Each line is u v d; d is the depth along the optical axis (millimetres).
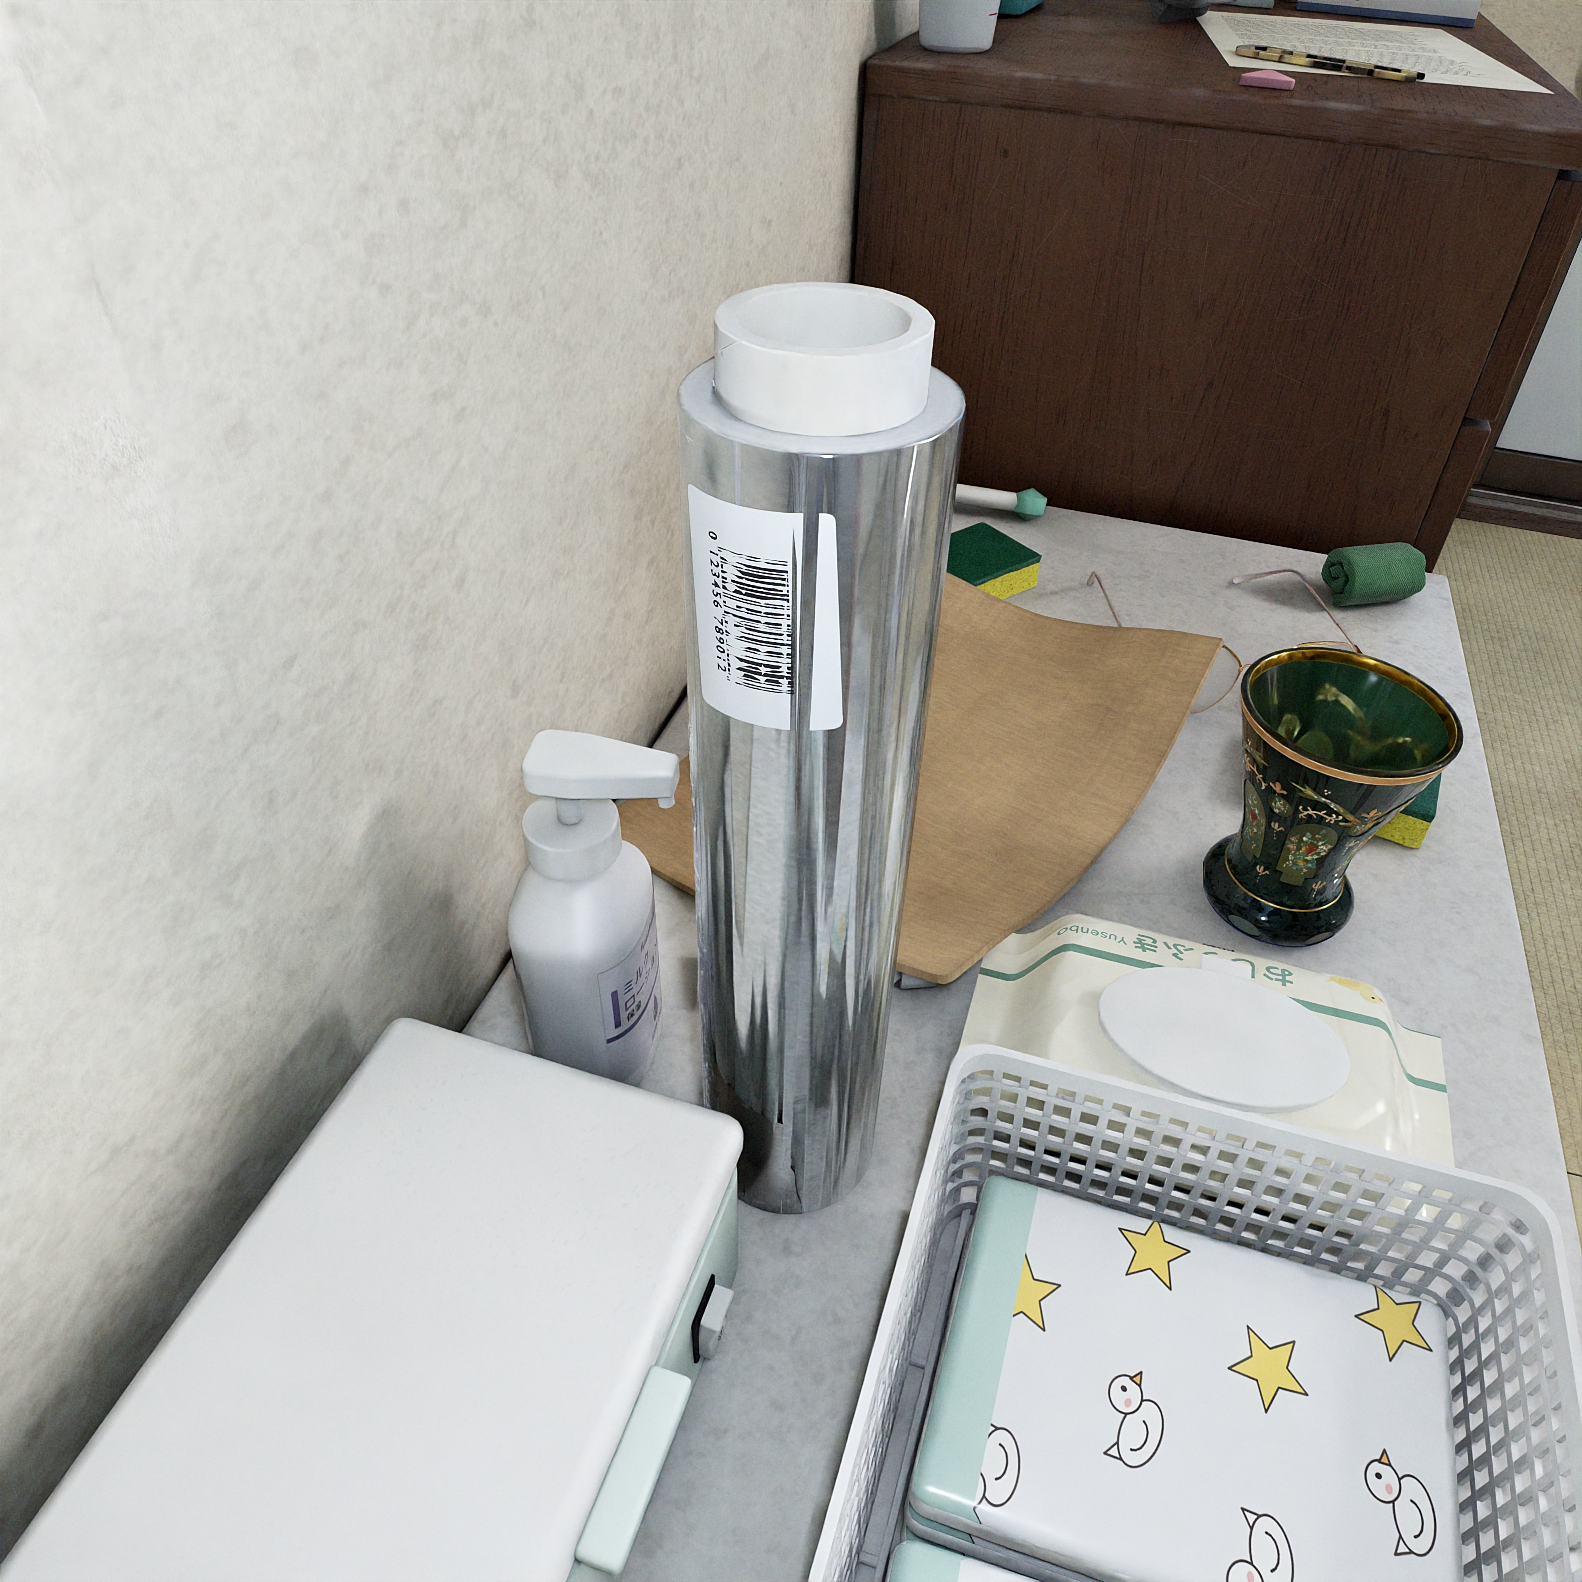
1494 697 2035
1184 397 818
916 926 520
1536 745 1932
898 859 333
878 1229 433
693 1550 351
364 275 338
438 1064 382
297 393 322
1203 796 625
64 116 235
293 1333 314
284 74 290
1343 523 836
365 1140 360
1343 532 840
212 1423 296
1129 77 719
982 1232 379
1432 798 591
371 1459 291
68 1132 300
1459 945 547
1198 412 821
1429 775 459
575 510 505
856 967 350
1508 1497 364
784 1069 375
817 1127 398
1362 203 710
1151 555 822
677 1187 351
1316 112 686
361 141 323
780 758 292
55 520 257
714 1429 378
